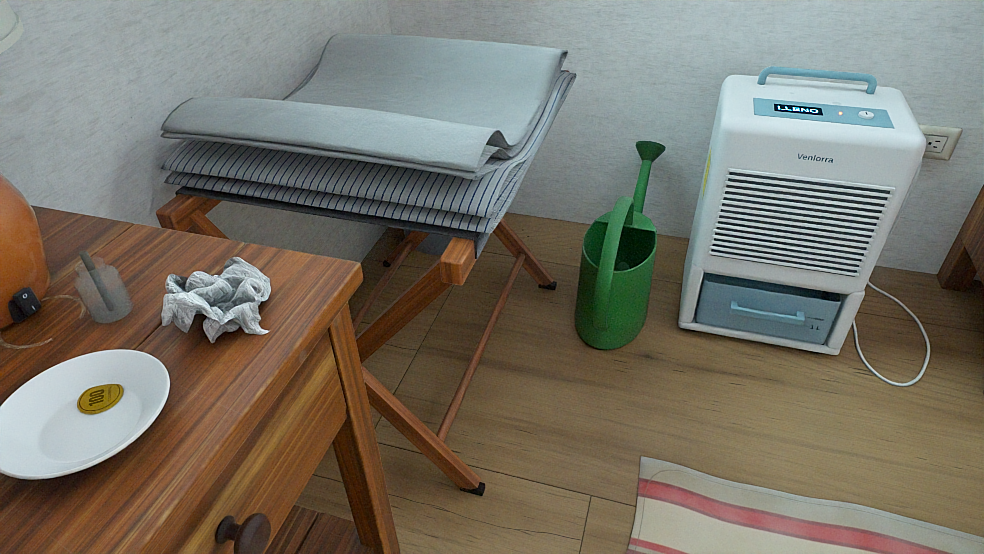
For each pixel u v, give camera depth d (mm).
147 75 847
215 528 460
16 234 496
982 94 1232
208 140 789
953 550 949
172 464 412
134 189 857
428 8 1448
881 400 1183
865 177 1029
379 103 1009
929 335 1317
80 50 748
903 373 1235
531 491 1046
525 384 1231
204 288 506
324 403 592
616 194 1593
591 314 1259
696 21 1302
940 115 1275
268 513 528
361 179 780
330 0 1238
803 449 1101
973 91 1233
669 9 1303
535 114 974
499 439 1130
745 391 1207
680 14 1303
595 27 1367
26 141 703
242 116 791
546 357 1288
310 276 566
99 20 765
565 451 1107
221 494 461
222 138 782
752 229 1138
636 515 1004
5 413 419
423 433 989
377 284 1341
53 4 708
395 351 1309
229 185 827
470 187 757
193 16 907
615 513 1012
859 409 1168
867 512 1001
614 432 1137
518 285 1472
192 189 852
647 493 1035
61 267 584
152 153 876
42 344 503
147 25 834
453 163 710
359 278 584
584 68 1427
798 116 1040
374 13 1416
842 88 1132
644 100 1431
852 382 1220
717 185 1113
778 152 1046
